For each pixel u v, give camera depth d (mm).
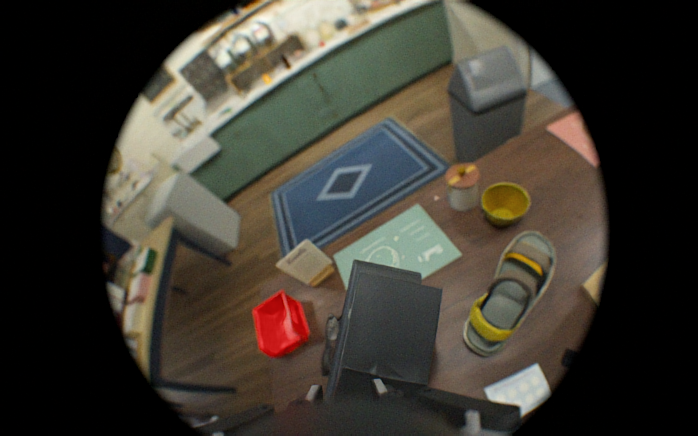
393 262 587
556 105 1706
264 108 2364
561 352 348
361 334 219
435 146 2027
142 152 2632
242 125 2400
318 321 589
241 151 2613
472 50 2214
